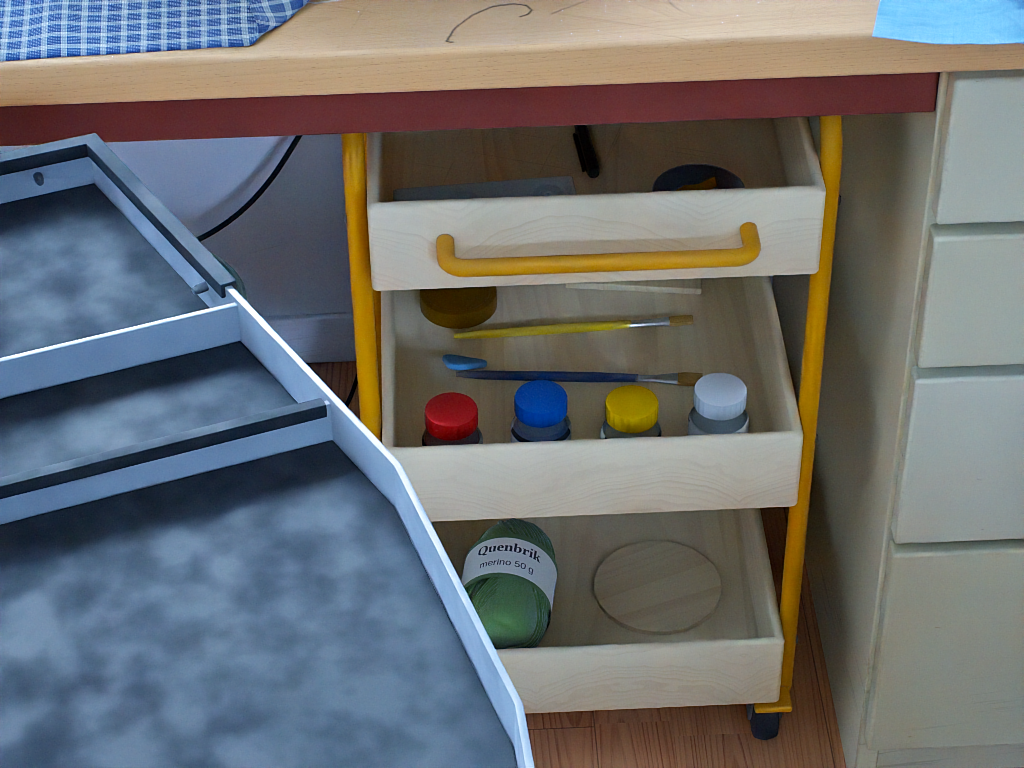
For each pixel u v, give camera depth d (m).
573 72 1.411
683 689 1.860
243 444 1.143
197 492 1.132
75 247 1.280
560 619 1.939
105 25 1.419
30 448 1.158
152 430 1.167
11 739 1.017
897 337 1.645
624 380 1.832
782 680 1.900
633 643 1.831
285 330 2.301
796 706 1.987
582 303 1.910
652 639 1.921
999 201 1.507
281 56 1.395
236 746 1.012
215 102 1.459
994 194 1.503
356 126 1.476
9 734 1.019
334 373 2.320
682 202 1.551
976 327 1.574
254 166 2.184
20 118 1.460
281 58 1.395
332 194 2.209
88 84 1.399
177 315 1.235
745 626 1.931
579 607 1.949
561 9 1.428
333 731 1.018
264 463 1.147
